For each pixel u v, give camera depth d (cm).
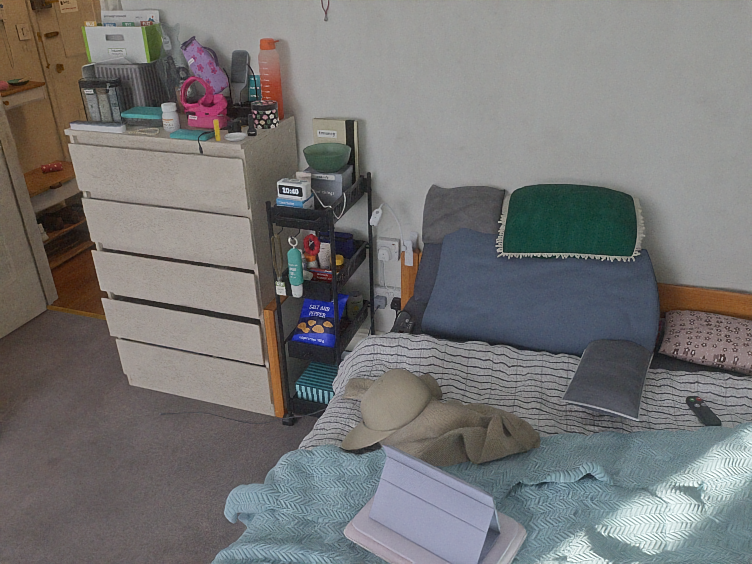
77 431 257.0
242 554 137.1
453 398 187.8
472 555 129.3
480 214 219.4
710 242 216.3
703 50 192.2
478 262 212.7
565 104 211.6
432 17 212.8
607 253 198.4
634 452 163.8
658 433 169.6
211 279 236.5
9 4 363.0
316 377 254.9
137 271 246.7
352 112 236.7
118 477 234.6
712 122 200.0
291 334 244.5
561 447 163.1
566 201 205.4
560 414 181.7
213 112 217.5
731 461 157.4
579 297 197.9
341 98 235.6
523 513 147.7
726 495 150.8
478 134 225.3
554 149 219.2
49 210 409.4
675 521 143.7
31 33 379.3
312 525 145.0
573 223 201.3
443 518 133.1
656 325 195.4
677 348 202.1
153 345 277.9
